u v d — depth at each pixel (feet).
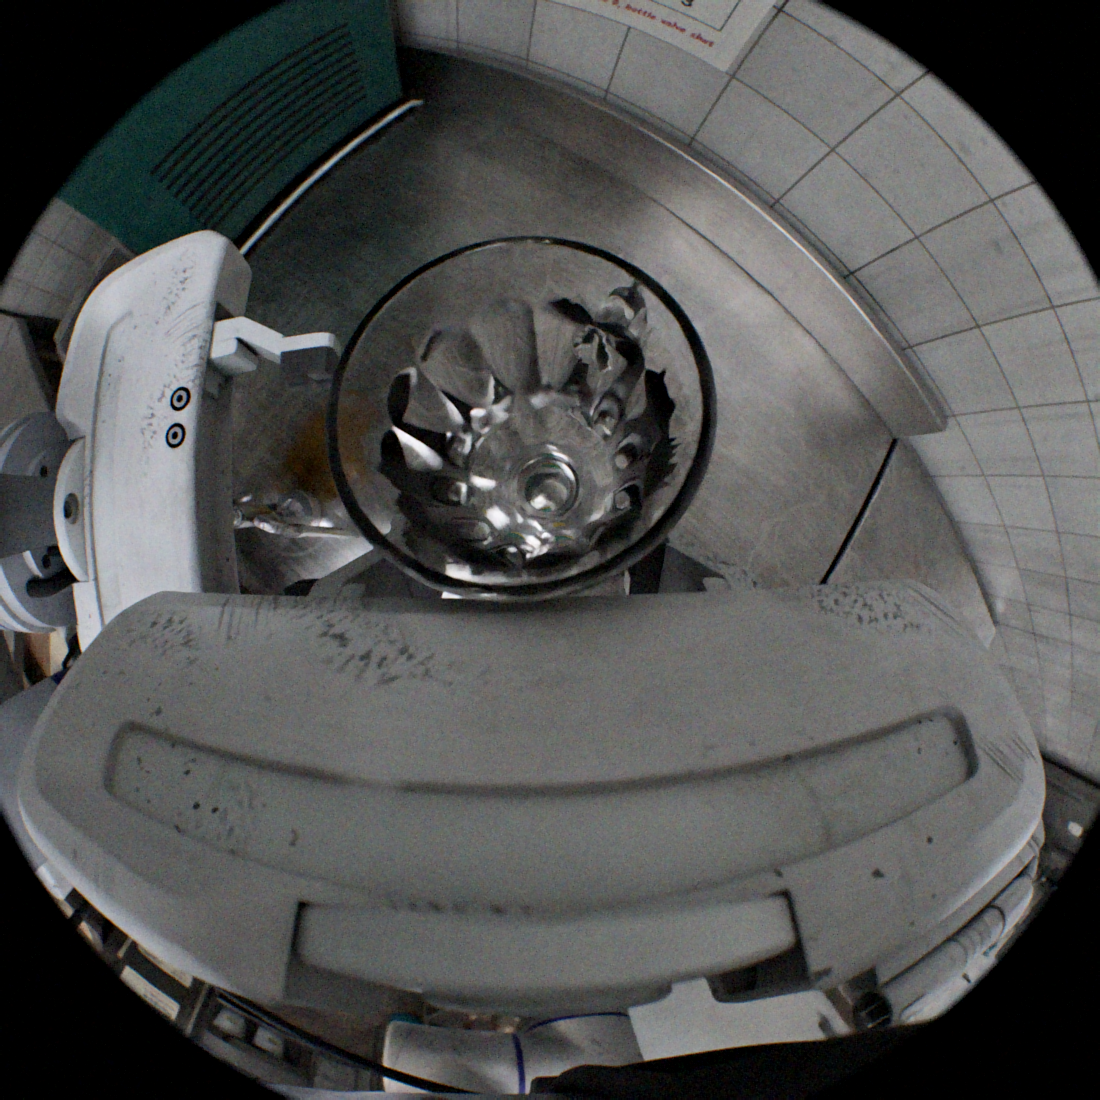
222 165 0.654
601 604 0.251
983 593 1.619
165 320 0.304
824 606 0.243
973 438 1.052
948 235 0.551
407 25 0.643
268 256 1.076
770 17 0.276
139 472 0.317
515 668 0.209
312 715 0.176
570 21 0.549
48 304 1.035
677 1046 2.615
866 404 1.370
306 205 1.067
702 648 0.218
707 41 0.462
